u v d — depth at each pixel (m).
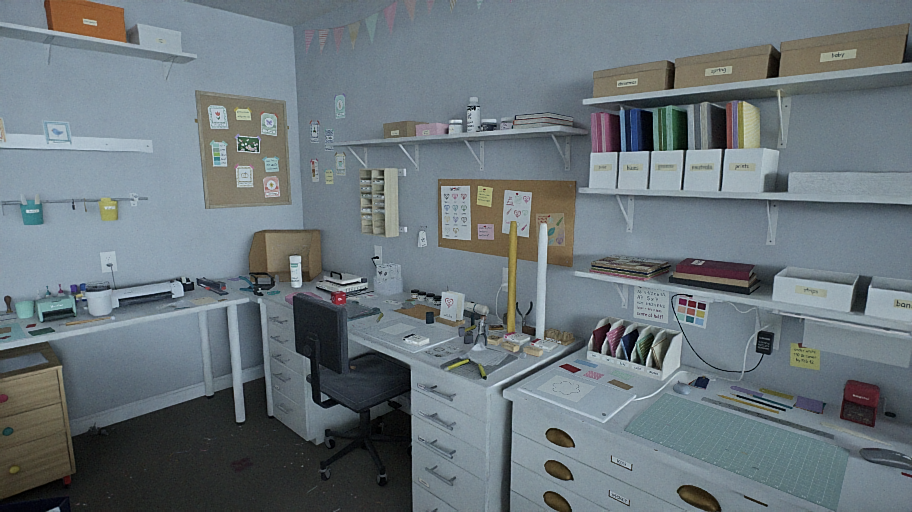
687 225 1.671
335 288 2.696
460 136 2.055
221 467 2.365
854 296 1.308
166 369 2.955
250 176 3.179
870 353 1.278
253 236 3.253
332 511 2.060
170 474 2.309
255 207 3.239
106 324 2.181
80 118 2.508
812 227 1.428
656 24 1.661
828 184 1.211
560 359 1.895
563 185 1.975
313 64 3.164
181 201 2.904
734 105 1.339
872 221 1.333
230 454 2.474
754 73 1.292
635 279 1.592
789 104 1.427
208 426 2.745
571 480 1.443
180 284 2.643
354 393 2.147
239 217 3.169
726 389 1.542
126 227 2.714
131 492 2.178
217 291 2.738
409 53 2.525
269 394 2.802
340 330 2.016
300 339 2.224
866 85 1.257
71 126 2.485
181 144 2.868
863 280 1.362
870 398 1.304
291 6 2.876
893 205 1.300
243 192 3.159
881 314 1.180
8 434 1.993
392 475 2.307
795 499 1.022
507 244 2.214
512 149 2.145
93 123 2.550
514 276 2.038
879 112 1.296
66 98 2.458
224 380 3.212
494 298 2.325
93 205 2.592
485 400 1.575
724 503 1.145
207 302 2.540
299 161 3.432
